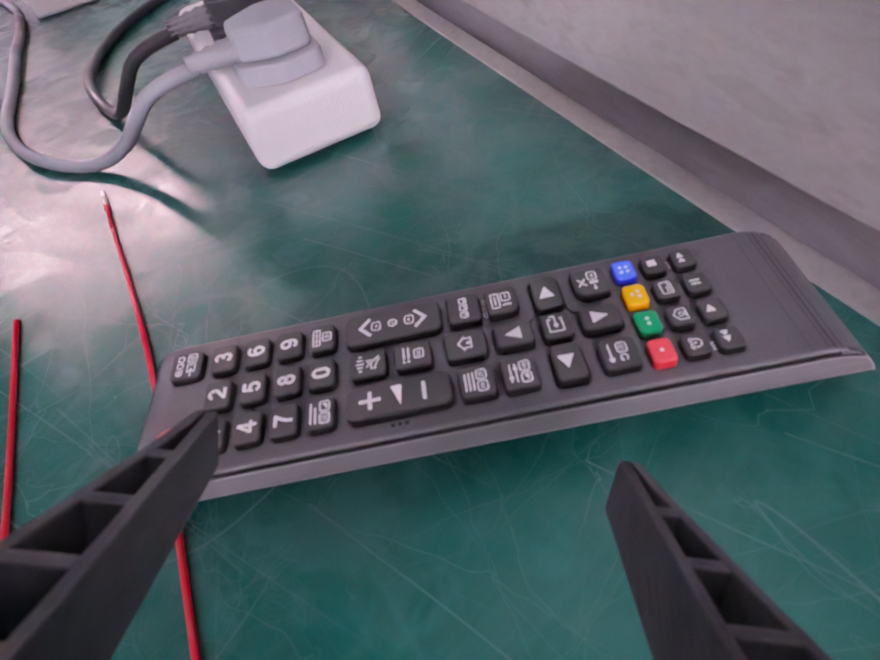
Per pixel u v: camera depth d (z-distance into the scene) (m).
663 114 0.251
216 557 0.156
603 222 0.215
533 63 0.325
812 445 0.148
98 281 0.244
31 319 0.235
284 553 0.153
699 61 0.205
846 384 0.157
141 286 0.237
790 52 0.173
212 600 0.149
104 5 0.487
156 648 0.143
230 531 0.160
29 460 0.188
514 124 0.268
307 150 0.272
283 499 0.164
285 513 0.161
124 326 0.223
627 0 0.223
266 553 0.154
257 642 0.140
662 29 0.213
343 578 0.146
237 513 0.163
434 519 0.152
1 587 0.072
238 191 0.271
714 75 0.202
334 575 0.147
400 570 0.145
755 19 0.179
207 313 0.220
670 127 0.251
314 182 0.265
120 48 0.417
